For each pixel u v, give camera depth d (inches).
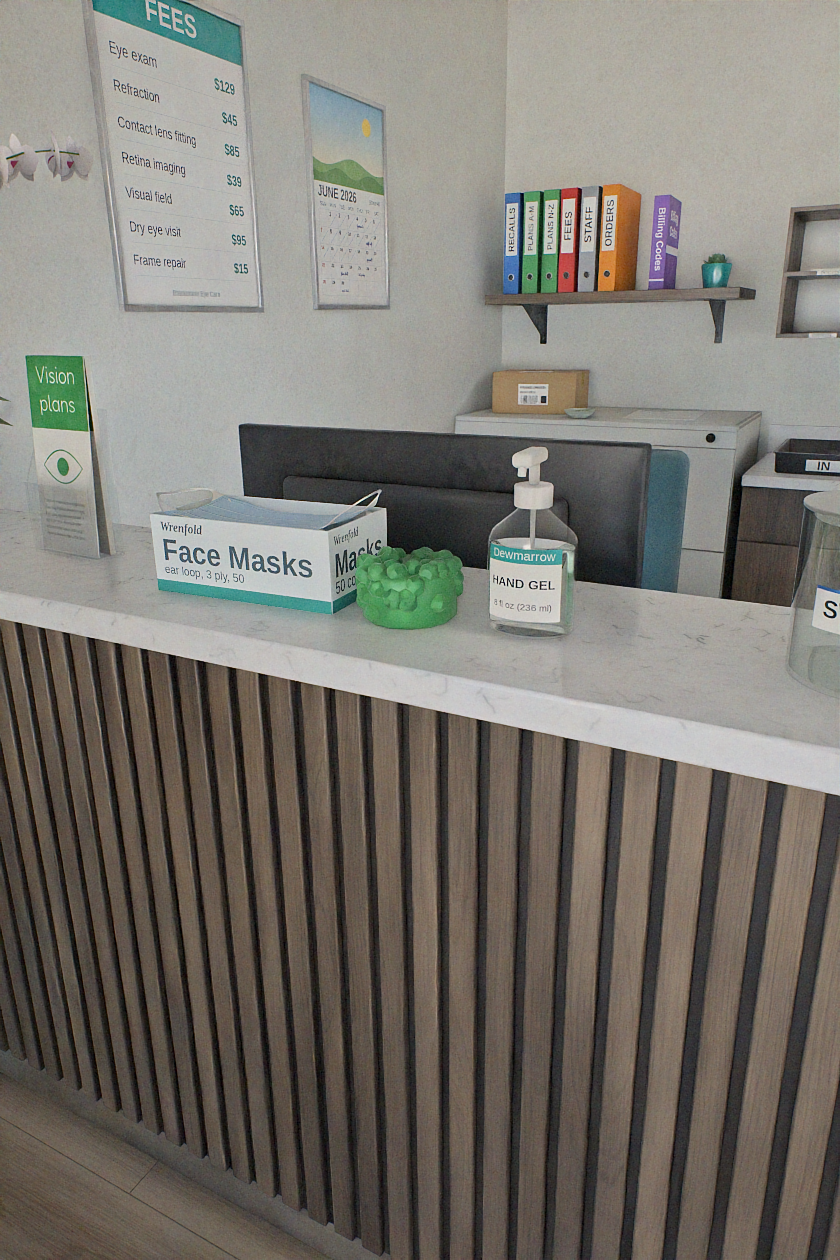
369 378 95.32
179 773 43.11
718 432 97.03
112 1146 58.22
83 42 58.41
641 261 112.91
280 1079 46.52
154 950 48.63
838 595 22.12
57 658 44.97
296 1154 48.04
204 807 42.95
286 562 30.22
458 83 103.25
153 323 67.15
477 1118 40.94
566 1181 38.75
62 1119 60.27
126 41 61.01
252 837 41.92
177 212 67.29
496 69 111.26
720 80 103.04
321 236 83.66
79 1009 54.18
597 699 23.04
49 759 47.92
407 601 27.83
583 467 36.88
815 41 97.74
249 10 71.47
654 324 114.41
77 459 36.68
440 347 108.72
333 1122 45.44
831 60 97.56
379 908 39.28
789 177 102.61
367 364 94.57
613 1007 34.72
